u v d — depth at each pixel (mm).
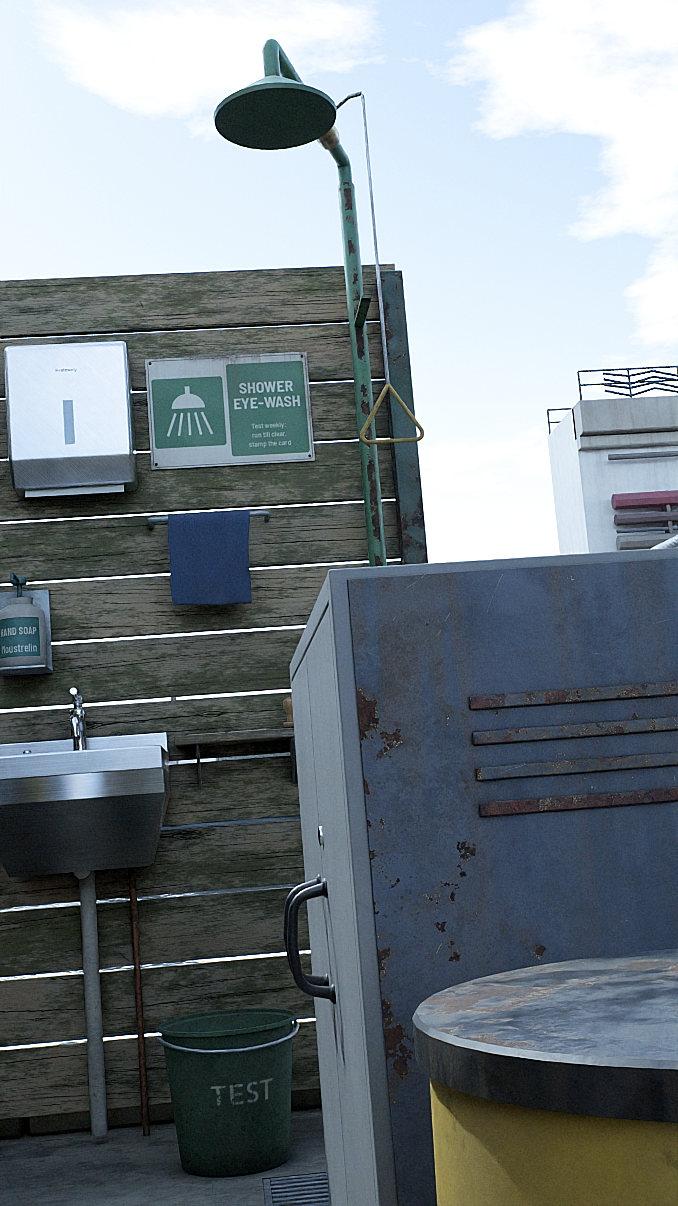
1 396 3268
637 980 747
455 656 1143
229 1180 2585
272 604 3237
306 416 3310
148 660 3193
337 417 3322
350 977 1202
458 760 1130
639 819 1134
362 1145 1192
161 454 3267
